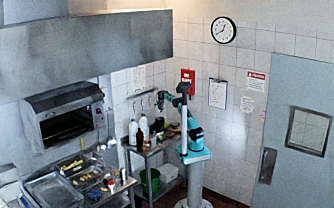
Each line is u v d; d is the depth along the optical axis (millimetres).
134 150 2969
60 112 1992
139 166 3448
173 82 3400
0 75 1183
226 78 2887
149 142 2979
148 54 1934
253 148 2876
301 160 1911
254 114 2769
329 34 2033
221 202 3353
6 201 1971
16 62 1237
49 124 2192
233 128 2990
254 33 2531
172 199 3457
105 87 2793
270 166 2118
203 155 2792
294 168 1967
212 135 3213
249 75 2692
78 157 2639
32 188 2205
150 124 3427
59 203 2058
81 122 2378
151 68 3237
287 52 2357
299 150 1905
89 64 1587
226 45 2778
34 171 2313
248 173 2998
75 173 2477
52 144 2030
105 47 1646
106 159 3004
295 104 1852
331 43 2043
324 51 2108
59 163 2479
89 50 1564
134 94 3123
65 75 1480
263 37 2480
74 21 1441
